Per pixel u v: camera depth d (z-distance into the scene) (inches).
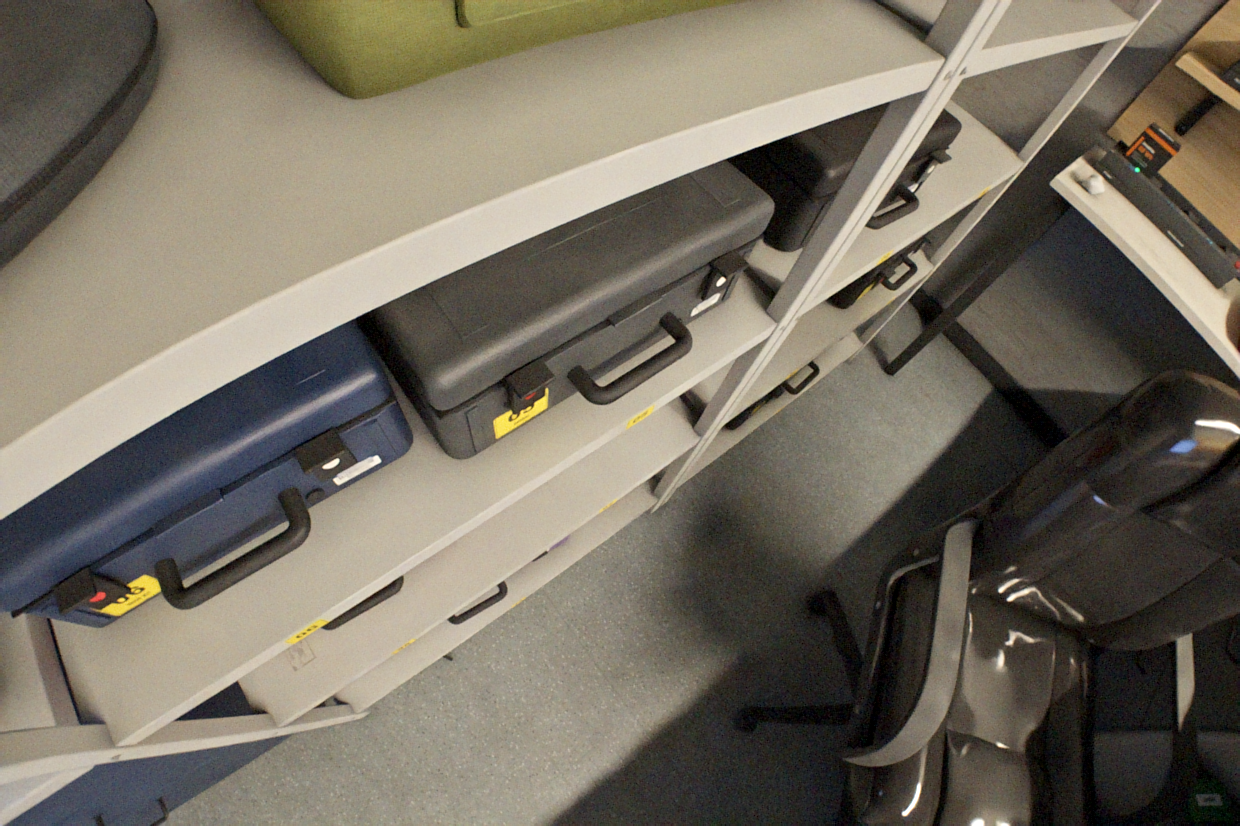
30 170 5.80
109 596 13.39
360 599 18.45
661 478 53.01
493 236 8.63
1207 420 18.66
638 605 51.39
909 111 15.85
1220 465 19.23
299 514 16.29
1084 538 25.26
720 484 58.79
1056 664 33.36
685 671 49.02
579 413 22.40
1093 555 26.95
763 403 57.40
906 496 61.51
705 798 43.80
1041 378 65.95
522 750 43.78
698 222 19.61
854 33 13.48
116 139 7.30
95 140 6.75
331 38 7.61
